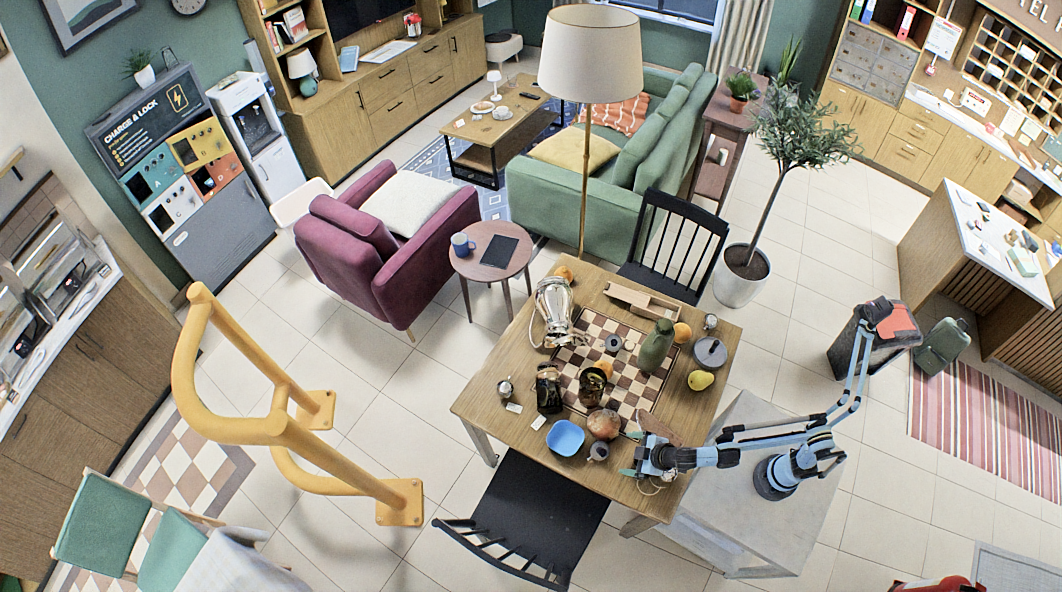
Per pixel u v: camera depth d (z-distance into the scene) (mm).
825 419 843
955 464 1655
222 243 2401
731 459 859
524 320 1500
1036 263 1622
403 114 3432
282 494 1754
